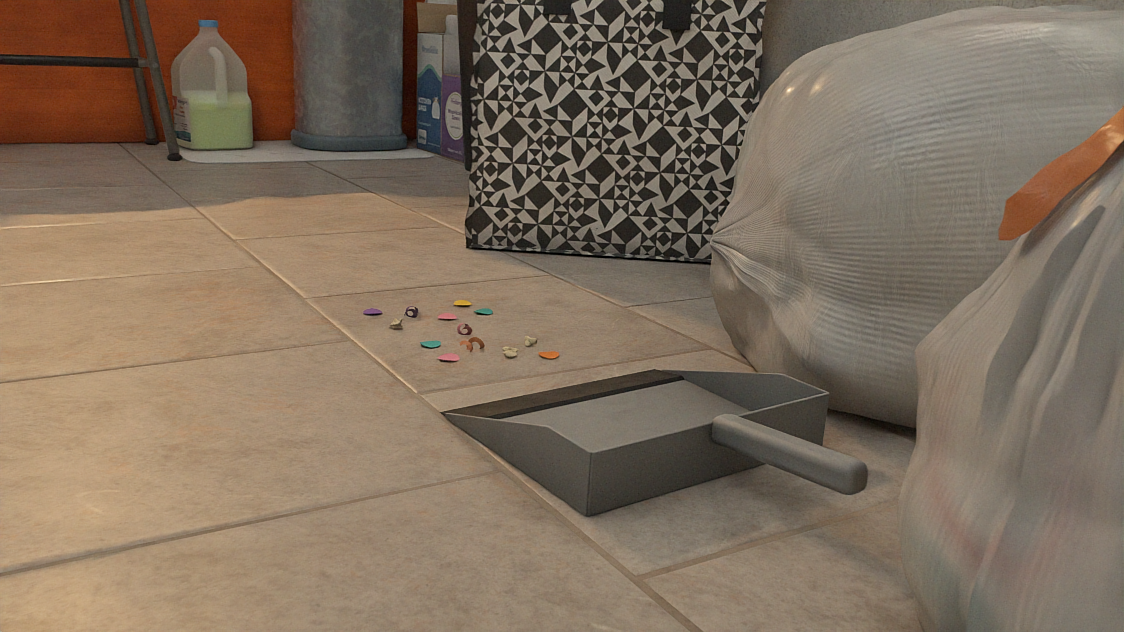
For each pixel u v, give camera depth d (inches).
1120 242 15.97
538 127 54.23
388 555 23.82
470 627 21.15
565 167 54.68
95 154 84.71
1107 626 15.58
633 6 52.26
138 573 22.50
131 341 38.01
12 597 21.34
